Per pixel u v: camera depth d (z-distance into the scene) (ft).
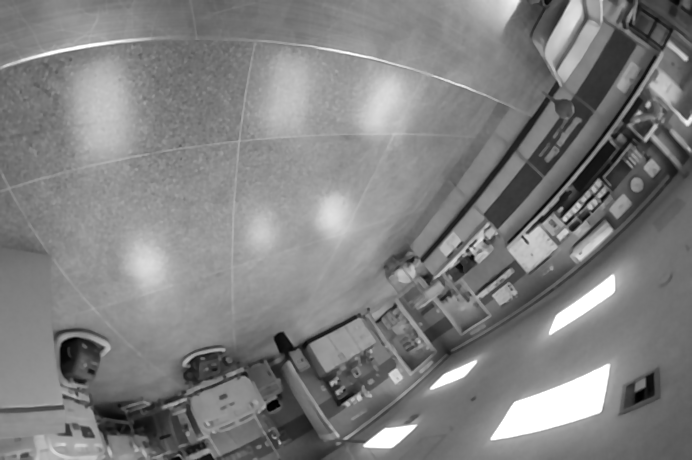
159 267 4.855
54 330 3.808
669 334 3.166
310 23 0.587
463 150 9.040
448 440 8.291
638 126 8.569
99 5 0.277
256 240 6.212
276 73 3.412
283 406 16.368
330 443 15.410
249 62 3.058
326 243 8.437
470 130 8.151
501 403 8.202
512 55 1.160
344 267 11.067
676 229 5.506
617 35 3.834
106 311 4.644
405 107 5.543
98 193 2.951
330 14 0.591
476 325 20.666
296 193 5.772
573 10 1.053
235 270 6.638
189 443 11.427
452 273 20.144
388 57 0.811
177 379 10.655
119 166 2.935
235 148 4.010
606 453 2.425
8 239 2.119
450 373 18.304
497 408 8.063
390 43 0.766
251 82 3.308
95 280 3.903
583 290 10.995
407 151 6.997
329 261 9.679
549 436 4.378
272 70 3.340
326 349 18.597
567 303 11.657
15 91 1.304
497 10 0.838
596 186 10.970
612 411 3.242
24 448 1.737
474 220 9.552
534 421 5.482
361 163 6.273
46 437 2.291
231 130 3.719
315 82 3.894
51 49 0.264
